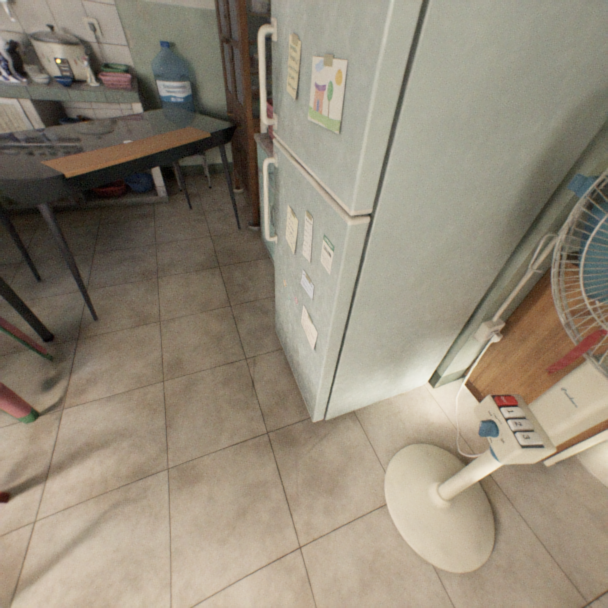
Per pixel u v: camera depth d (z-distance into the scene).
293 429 1.301
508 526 1.108
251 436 1.269
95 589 0.939
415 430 1.331
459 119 0.540
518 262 0.956
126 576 0.958
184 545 1.010
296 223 0.911
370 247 0.678
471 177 0.647
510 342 1.218
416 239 0.717
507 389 1.279
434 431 1.333
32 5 2.107
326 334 0.875
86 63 2.041
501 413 0.662
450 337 1.187
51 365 1.455
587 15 0.506
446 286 0.914
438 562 1.001
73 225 2.326
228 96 2.277
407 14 0.406
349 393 1.193
